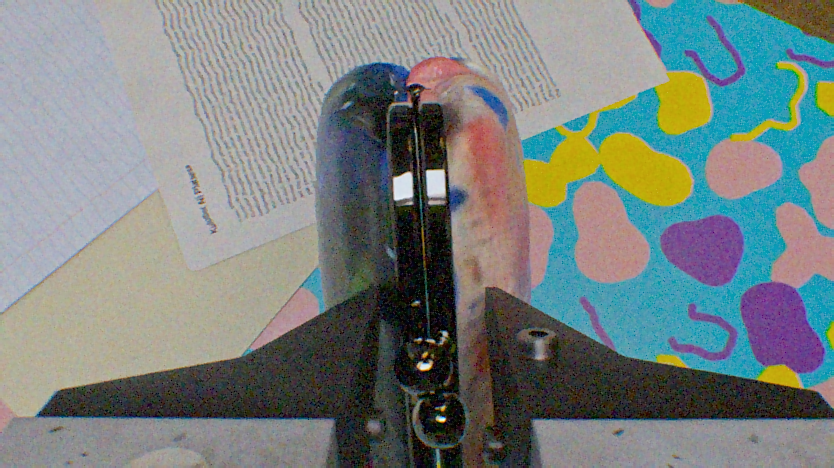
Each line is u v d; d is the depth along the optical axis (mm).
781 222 358
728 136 370
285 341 100
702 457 66
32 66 365
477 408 139
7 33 372
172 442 69
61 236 343
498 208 135
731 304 346
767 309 346
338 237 142
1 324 332
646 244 353
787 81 379
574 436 69
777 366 338
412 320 122
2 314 334
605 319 342
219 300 338
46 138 356
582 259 350
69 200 348
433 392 112
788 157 367
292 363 90
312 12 380
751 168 365
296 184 354
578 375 85
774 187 363
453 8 384
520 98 371
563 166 363
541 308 343
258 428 71
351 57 373
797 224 358
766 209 359
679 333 341
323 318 112
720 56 382
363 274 137
